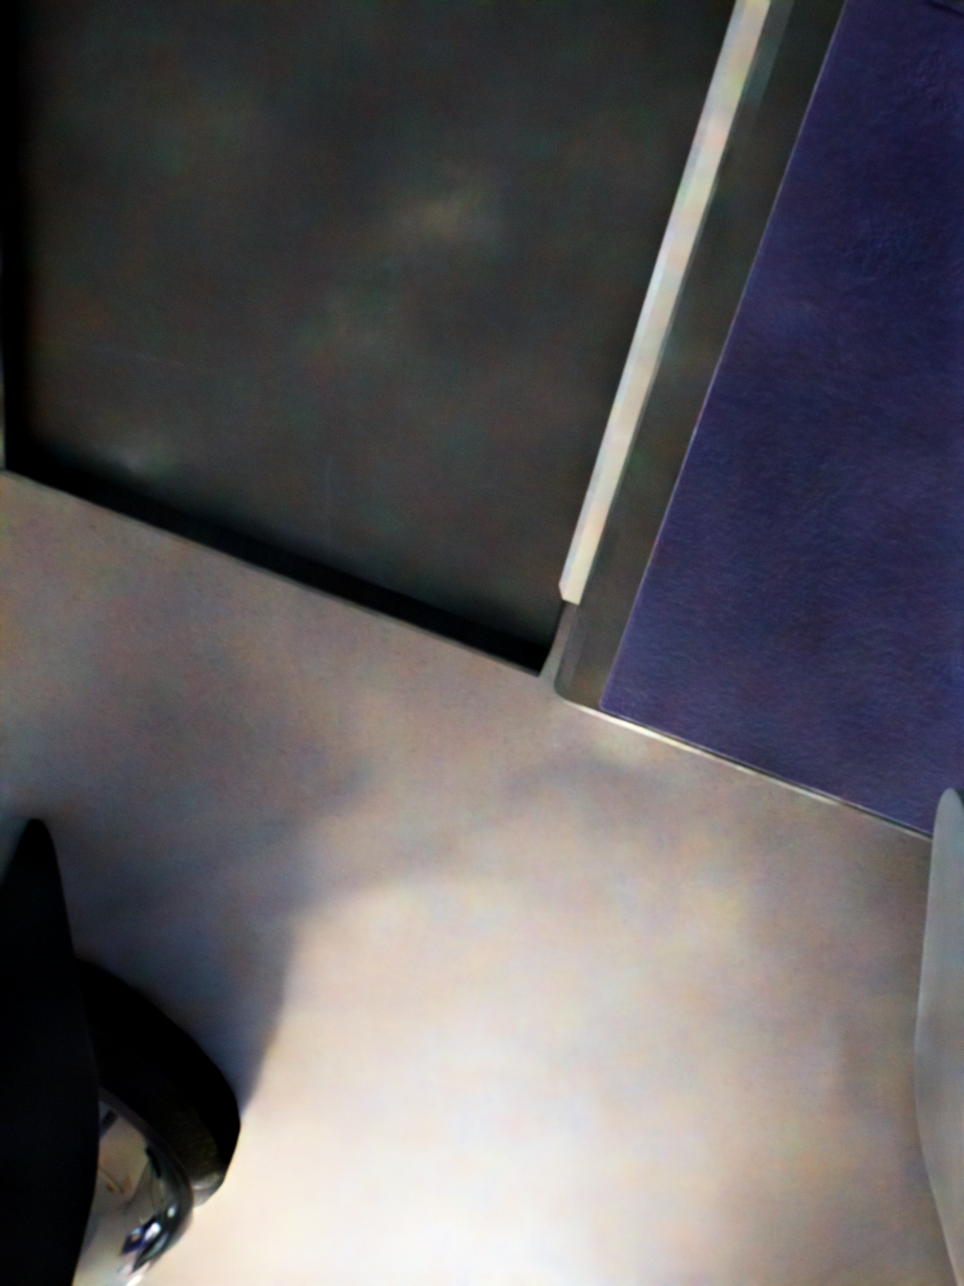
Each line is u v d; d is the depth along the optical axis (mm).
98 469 237
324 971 315
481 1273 385
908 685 211
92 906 320
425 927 296
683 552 206
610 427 206
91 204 206
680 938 280
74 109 197
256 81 189
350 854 287
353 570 238
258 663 260
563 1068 316
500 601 235
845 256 173
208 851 298
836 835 253
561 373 206
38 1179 88
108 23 188
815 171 168
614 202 188
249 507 235
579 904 281
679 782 254
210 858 299
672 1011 295
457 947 298
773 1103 306
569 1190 348
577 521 221
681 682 221
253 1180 382
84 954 333
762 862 262
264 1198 387
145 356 221
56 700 279
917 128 162
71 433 234
